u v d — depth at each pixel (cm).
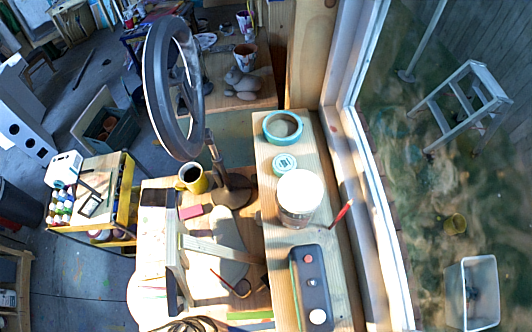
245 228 74.7
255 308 65.2
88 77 215.4
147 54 23.4
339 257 46.7
